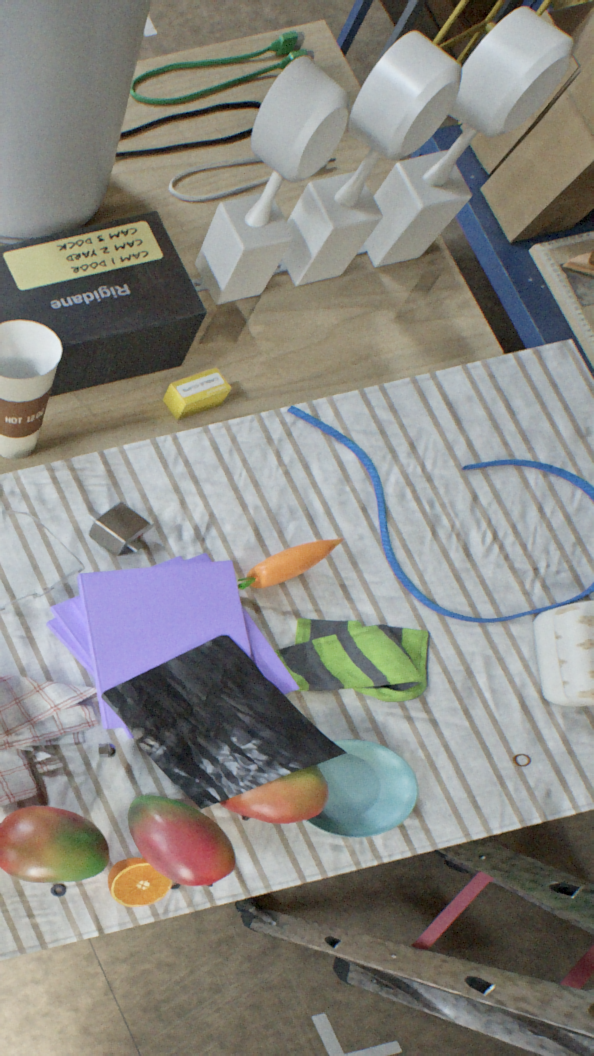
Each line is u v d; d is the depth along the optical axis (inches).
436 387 16.65
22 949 15.35
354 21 43.32
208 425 16.54
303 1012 45.68
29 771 15.10
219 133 19.07
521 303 41.42
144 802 13.59
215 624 14.22
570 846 46.78
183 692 13.81
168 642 14.18
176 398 17.62
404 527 16.31
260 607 16.11
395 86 13.70
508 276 41.50
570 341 16.77
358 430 16.54
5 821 13.54
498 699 15.92
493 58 13.87
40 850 12.14
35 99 14.16
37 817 13.01
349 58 52.44
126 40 13.56
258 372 18.40
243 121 19.11
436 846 15.59
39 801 15.66
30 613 16.08
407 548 16.26
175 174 18.95
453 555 16.25
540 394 16.64
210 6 52.83
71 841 12.35
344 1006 45.73
